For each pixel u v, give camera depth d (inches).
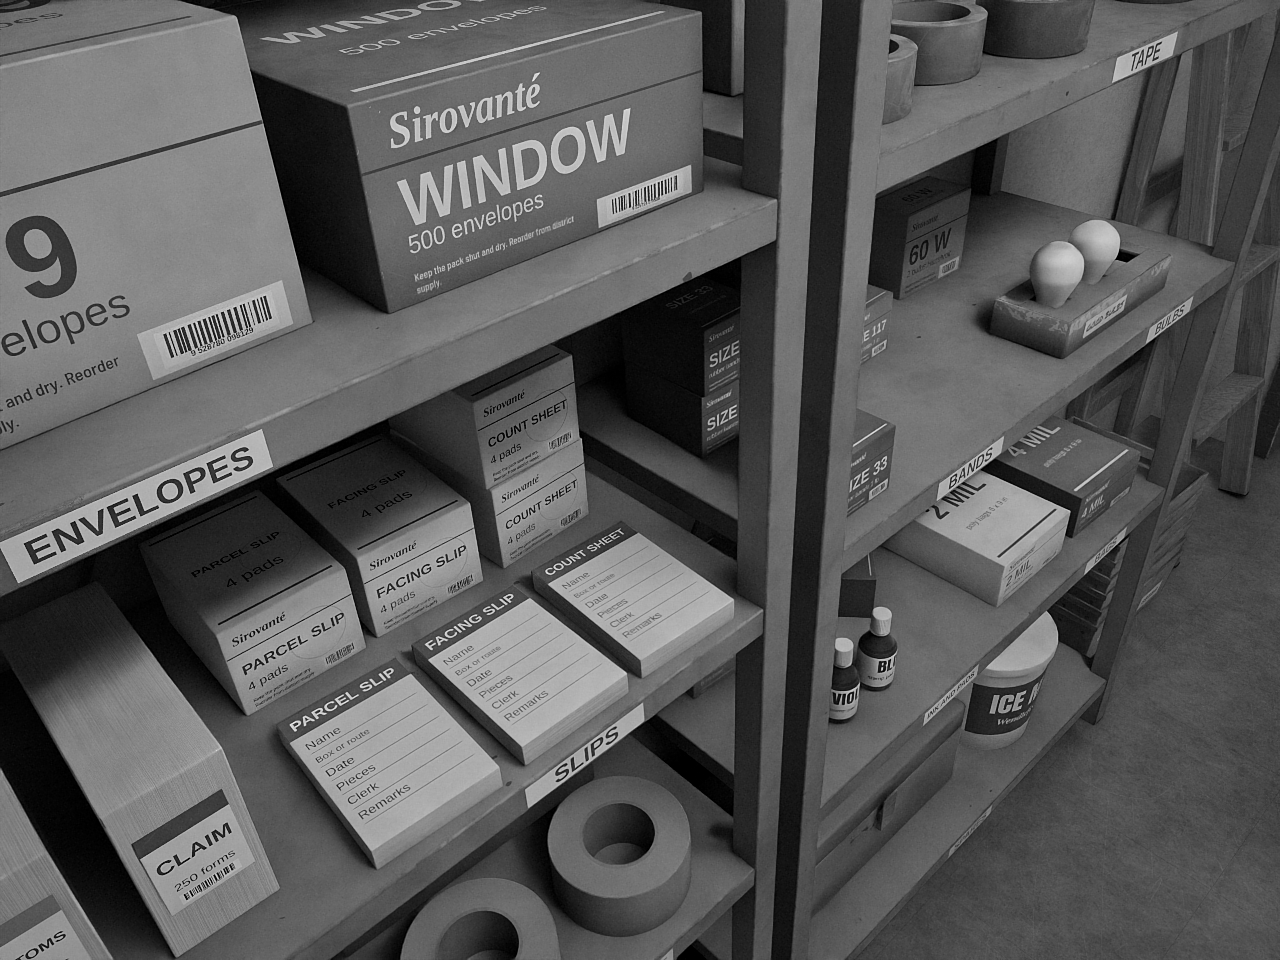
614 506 41.44
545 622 35.02
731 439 44.61
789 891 49.89
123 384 20.59
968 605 57.64
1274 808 71.58
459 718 32.94
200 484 19.56
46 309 19.04
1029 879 68.08
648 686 33.68
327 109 21.25
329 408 20.85
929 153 31.88
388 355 21.77
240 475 20.06
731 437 44.55
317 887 28.33
